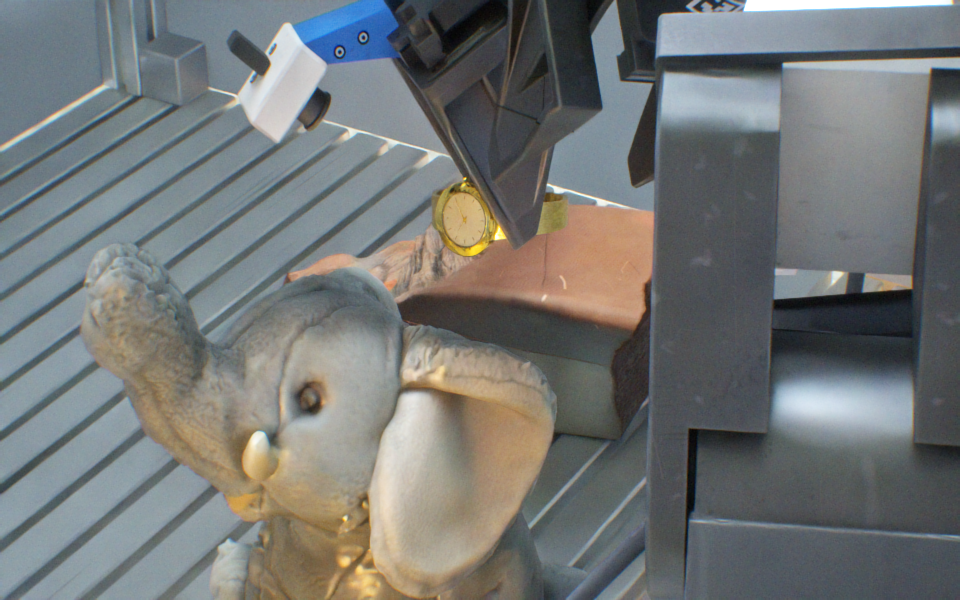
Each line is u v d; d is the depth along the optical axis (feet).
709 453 1.704
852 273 2.301
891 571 1.688
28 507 4.053
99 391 4.384
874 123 1.701
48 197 5.095
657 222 1.654
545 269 4.100
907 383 1.710
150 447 4.211
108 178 5.170
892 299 1.887
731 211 1.643
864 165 1.727
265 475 3.084
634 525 3.963
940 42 1.638
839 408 1.703
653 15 2.599
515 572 3.413
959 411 1.655
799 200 1.757
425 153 5.246
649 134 2.934
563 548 3.910
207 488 4.100
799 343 1.755
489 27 2.846
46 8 5.361
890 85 1.678
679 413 1.688
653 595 1.771
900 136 1.705
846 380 1.716
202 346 3.051
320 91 2.955
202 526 3.991
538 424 3.259
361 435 3.132
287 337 3.110
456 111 2.897
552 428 3.273
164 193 5.099
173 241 4.902
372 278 3.504
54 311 4.654
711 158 1.635
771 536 1.697
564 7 2.623
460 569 3.237
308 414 3.117
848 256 1.785
